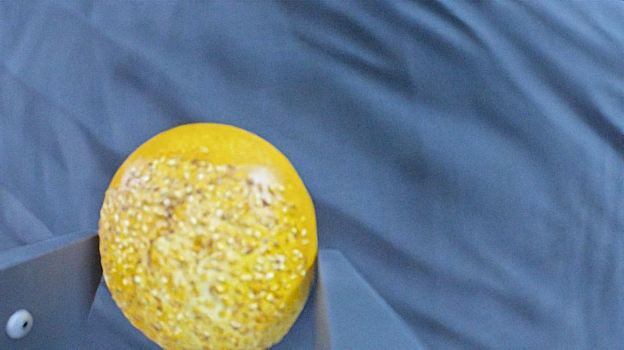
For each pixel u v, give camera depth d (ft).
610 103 0.364
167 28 0.397
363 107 0.381
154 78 0.395
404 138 0.378
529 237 0.365
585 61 0.368
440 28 0.380
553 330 0.358
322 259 0.304
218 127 0.330
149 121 0.393
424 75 0.379
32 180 0.401
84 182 0.396
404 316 0.370
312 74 0.385
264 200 0.286
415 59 0.380
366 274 0.374
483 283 0.367
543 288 0.361
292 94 0.386
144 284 0.267
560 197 0.365
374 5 0.385
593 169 0.363
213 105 0.390
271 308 0.284
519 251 0.365
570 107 0.367
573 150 0.365
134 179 0.287
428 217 0.373
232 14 0.393
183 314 0.266
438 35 0.380
